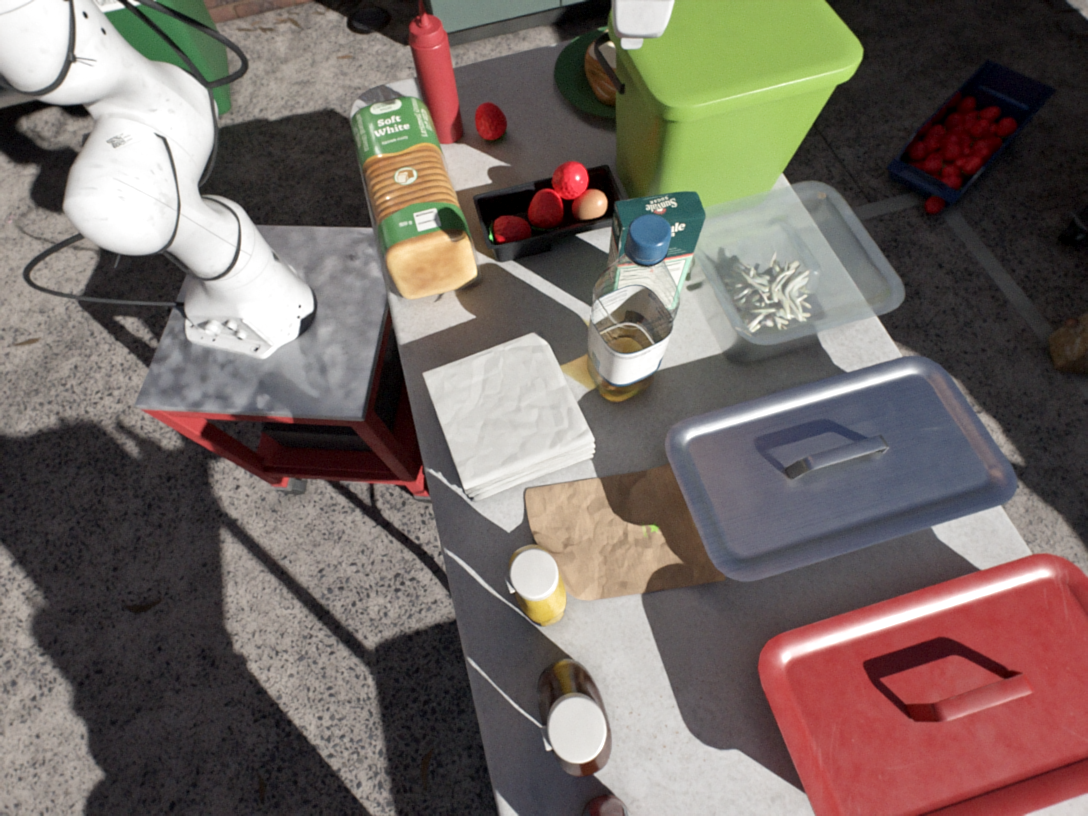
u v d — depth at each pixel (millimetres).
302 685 1253
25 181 1973
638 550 616
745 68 599
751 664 565
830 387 613
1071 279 1575
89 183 588
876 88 1930
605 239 797
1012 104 1748
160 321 1690
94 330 1689
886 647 508
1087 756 466
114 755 1216
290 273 918
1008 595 520
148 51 1802
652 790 526
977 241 1644
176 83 648
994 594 521
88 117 2097
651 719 550
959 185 1626
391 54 2151
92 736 1234
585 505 640
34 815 1179
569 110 910
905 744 477
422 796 1154
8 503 1473
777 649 509
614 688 563
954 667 499
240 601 1336
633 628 584
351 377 911
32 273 1796
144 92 603
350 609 1315
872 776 469
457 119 865
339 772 1180
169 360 944
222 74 2058
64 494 1475
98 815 1172
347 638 1289
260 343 936
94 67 537
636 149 719
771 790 521
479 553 625
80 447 1529
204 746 1214
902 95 1909
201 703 1249
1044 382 1452
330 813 1151
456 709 1217
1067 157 1757
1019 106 1739
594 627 587
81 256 1814
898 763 472
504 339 738
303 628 1303
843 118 1880
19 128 2093
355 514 1409
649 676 565
